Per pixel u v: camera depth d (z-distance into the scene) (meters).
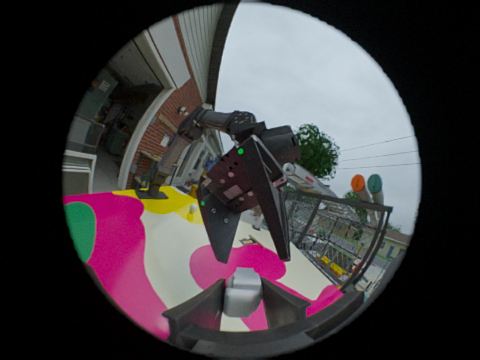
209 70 1.430
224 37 0.553
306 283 0.203
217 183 0.121
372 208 0.229
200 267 0.190
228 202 0.139
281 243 0.053
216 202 0.128
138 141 1.045
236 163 0.104
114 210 0.133
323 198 0.689
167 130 1.684
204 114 0.278
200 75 1.381
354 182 0.408
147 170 1.598
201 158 4.952
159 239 0.197
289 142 0.150
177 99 1.381
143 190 0.330
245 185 0.118
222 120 0.229
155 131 1.361
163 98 1.046
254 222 3.635
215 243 0.094
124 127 1.556
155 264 0.119
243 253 0.341
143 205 0.272
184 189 3.380
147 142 1.293
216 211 0.120
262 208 0.066
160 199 0.402
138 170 1.322
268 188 0.066
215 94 2.117
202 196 0.117
